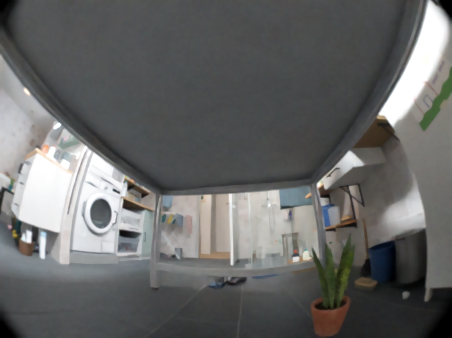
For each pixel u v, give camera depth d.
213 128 0.566
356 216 0.977
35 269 0.284
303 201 1.674
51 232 0.740
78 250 0.890
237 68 0.348
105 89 0.357
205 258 2.921
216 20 0.233
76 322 0.166
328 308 0.290
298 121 0.522
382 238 0.612
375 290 0.335
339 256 1.138
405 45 0.112
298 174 0.968
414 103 0.212
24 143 1.510
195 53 0.306
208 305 0.666
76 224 0.957
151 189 1.058
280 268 0.801
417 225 0.276
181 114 0.495
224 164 0.825
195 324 0.438
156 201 1.140
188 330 0.380
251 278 1.267
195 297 0.785
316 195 0.986
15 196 0.480
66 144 1.155
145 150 0.684
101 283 0.638
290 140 0.630
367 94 0.351
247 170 0.896
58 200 0.796
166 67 0.334
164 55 0.301
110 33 0.210
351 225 0.969
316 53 0.280
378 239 0.652
